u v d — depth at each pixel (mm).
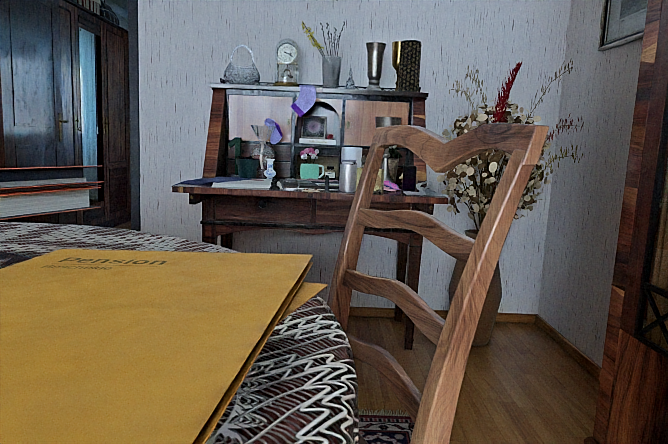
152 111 2785
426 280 2926
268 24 2721
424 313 758
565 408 1993
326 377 405
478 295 665
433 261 2910
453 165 822
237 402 369
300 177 2623
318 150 2451
